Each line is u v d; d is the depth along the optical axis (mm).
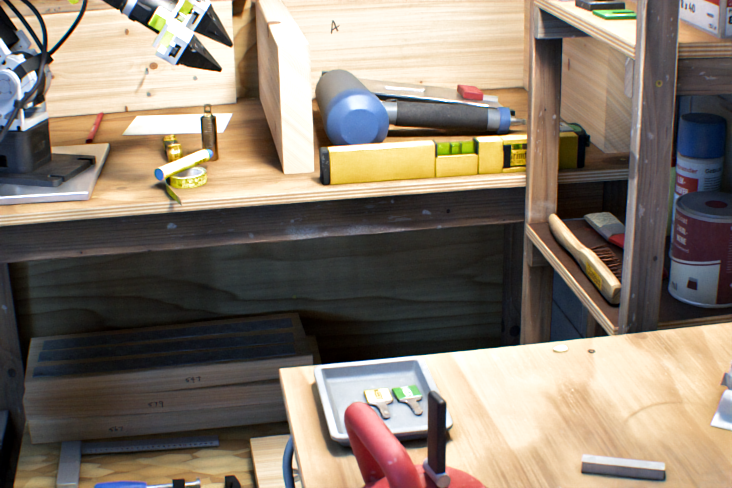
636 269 1267
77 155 1730
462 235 2328
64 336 2210
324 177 1628
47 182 1616
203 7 1615
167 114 2035
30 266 2195
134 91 2050
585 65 1808
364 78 2108
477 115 1834
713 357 1110
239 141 1858
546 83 1573
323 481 923
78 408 2081
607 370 1092
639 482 907
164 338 2194
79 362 2104
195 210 1600
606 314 1351
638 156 1216
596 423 999
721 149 1433
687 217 1342
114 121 2002
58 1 1997
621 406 1026
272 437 2022
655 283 1278
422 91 1974
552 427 995
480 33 2112
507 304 2349
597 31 1296
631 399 1037
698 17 1272
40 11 1966
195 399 2108
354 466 944
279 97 1662
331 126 1742
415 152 1638
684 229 1351
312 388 1073
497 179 1659
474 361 1118
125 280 2240
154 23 1504
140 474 1990
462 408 1032
